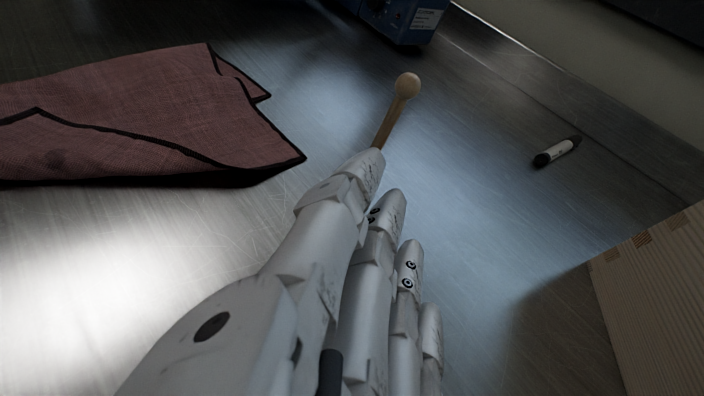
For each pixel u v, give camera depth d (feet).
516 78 1.717
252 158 0.705
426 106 1.204
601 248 0.924
